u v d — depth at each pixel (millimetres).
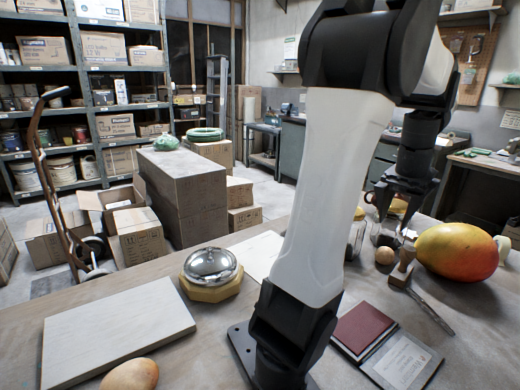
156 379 296
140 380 275
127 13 2618
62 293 445
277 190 3188
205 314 421
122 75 2957
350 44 191
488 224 1965
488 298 457
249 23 3963
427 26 189
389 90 196
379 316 405
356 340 365
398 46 169
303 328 248
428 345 371
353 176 224
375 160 2228
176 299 429
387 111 212
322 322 257
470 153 1790
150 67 2898
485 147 2024
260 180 3489
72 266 1412
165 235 2145
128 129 3015
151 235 1617
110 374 274
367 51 184
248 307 438
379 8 233
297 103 3599
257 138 4306
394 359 346
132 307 408
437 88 332
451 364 342
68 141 2742
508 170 1505
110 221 1894
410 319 416
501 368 334
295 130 2916
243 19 3932
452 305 442
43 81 2836
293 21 3279
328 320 257
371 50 181
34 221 1861
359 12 223
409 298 459
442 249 470
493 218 2090
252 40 4009
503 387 311
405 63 178
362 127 201
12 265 1728
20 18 2114
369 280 504
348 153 208
